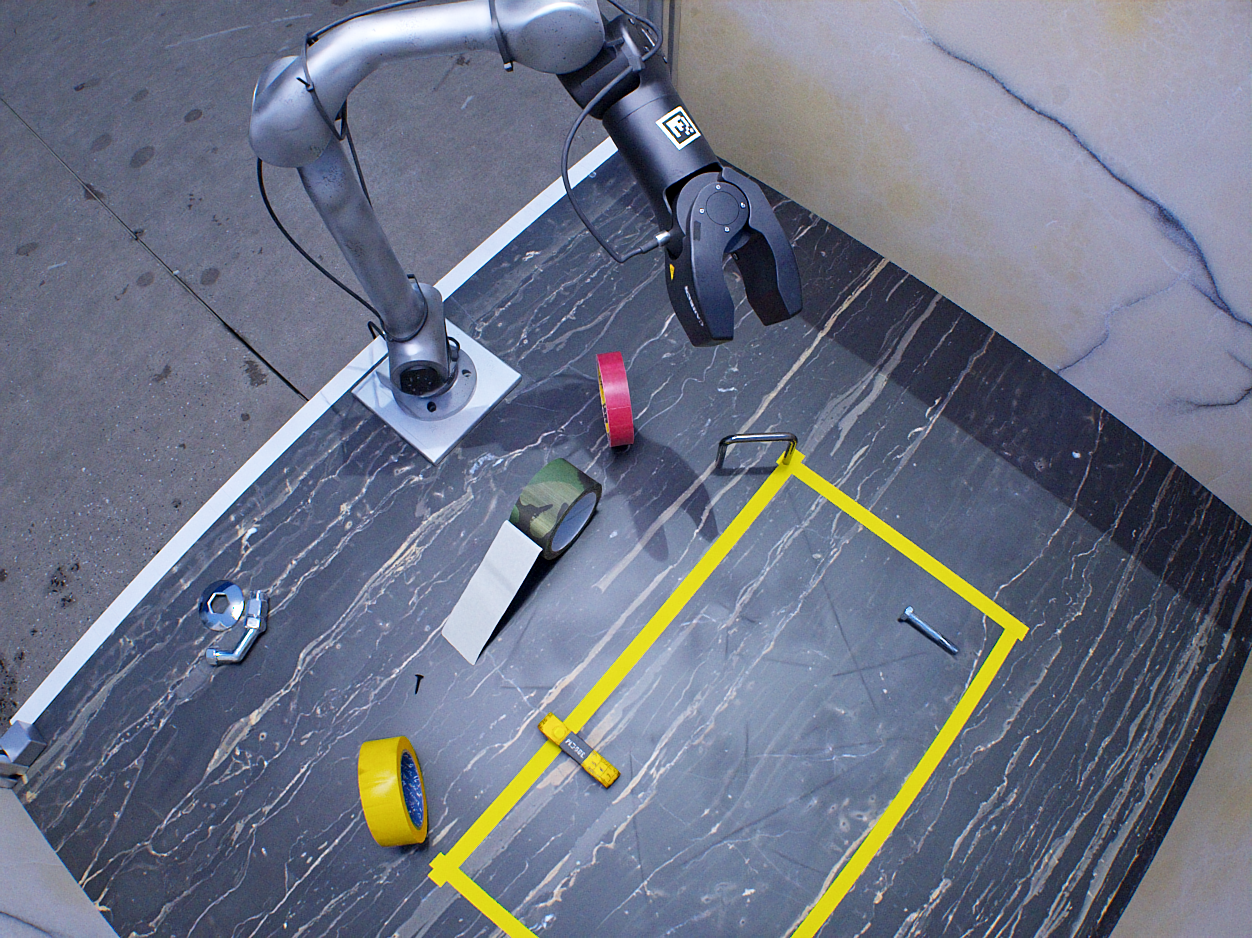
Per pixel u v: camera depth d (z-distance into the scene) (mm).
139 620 910
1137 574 941
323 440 1013
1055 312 987
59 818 802
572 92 641
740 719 877
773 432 942
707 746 864
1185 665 890
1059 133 797
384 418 1014
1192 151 693
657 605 930
